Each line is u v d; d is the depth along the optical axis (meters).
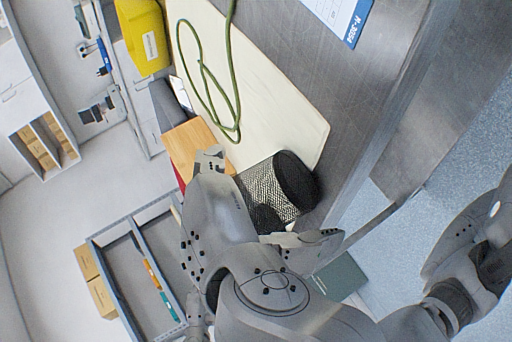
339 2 0.209
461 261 0.432
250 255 0.198
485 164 1.086
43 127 2.756
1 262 2.465
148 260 2.431
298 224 0.489
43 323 2.353
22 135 2.373
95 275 2.381
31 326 2.315
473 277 0.409
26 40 2.008
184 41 0.547
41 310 2.409
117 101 2.701
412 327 0.366
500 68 0.688
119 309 2.225
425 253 1.665
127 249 2.783
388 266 2.073
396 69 0.199
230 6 0.337
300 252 0.251
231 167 0.636
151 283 2.658
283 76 0.328
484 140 1.046
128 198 3.019
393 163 1.302
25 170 2.972
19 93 2.017
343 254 2.497
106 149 3.263
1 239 2.677
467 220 0.610
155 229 2.893
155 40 0.625
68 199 2.965
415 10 0.161
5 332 1.884
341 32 0.225
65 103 2.764
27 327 2.301
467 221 0.609
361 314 0.165
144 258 2.758
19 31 1.865
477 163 1.122
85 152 3.233
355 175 0.324
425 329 0.368
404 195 1.326
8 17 1.564
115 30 2.075
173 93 0.817
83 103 2.915
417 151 1.147
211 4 0.385
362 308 2.639
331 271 2.429
